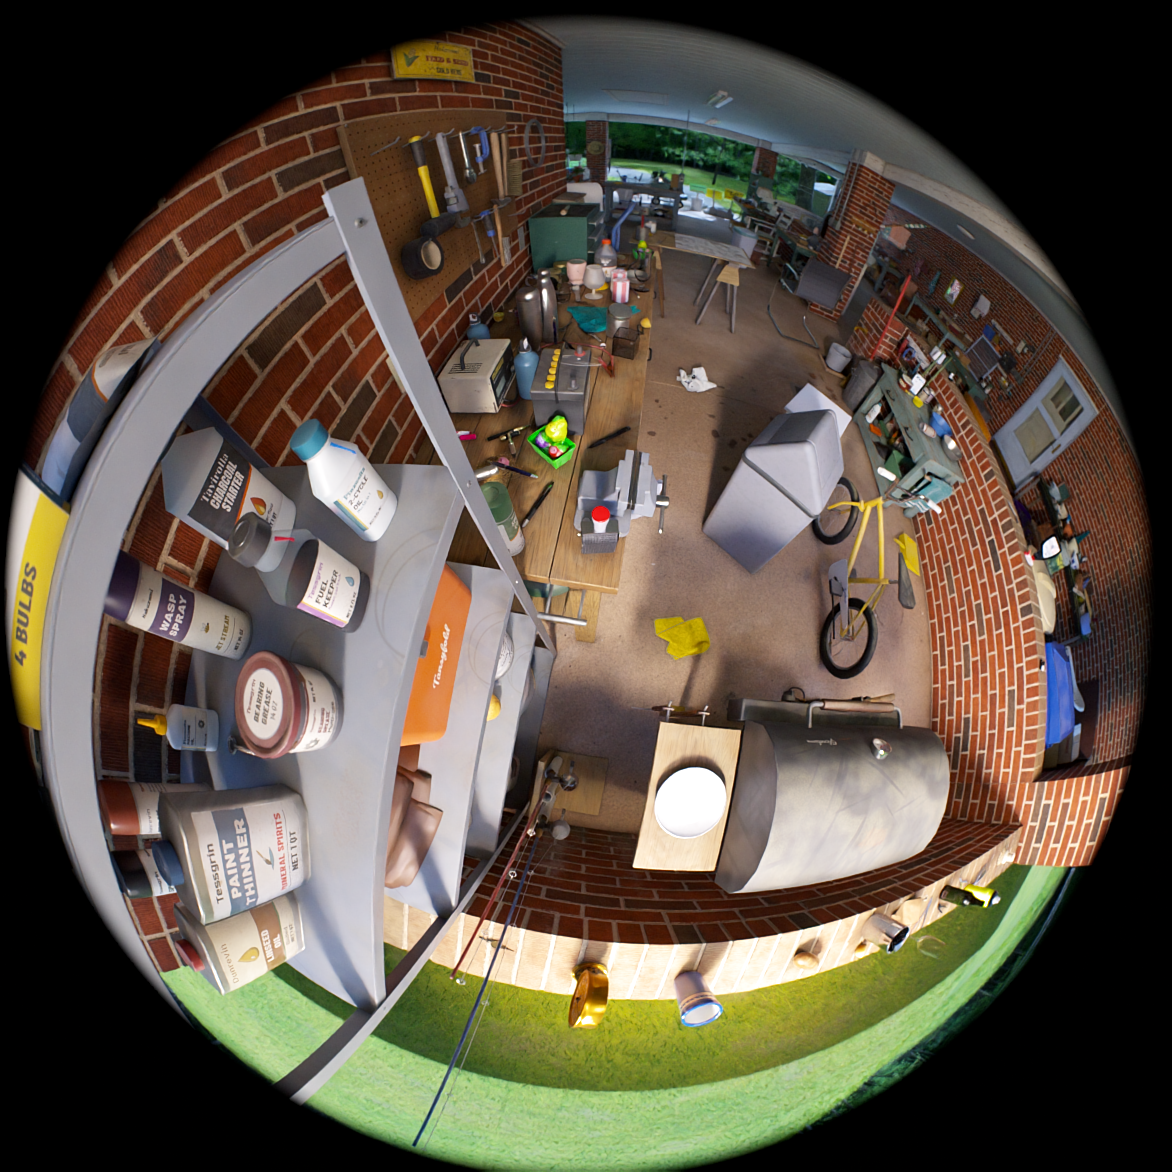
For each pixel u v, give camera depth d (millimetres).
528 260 1208
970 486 1198
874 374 1772
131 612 135
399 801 535
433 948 358
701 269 2969
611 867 960
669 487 1879
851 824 481
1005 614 922
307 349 412
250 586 336
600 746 1478
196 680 294
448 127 279
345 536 352
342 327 471
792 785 530
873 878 657
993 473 974
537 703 1464
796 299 2866
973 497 1183
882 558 1218
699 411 2075
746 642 1607
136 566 141
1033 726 569
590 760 1441
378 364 625
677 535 1786
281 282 81
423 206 448
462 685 613
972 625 1189
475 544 810
